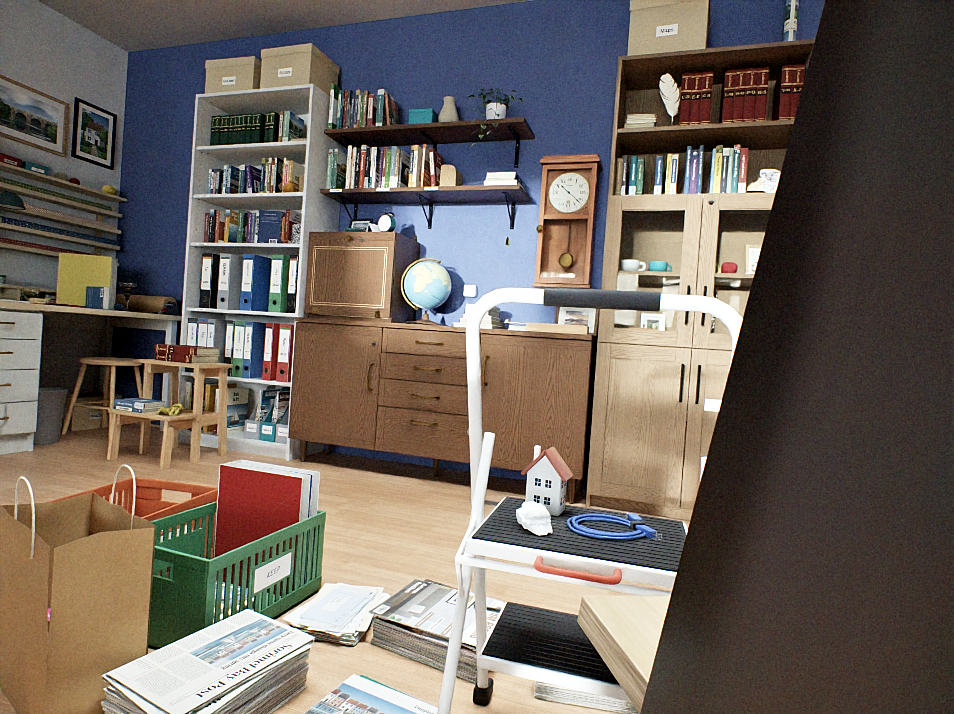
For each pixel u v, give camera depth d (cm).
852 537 12.5
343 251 294.9
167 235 372.8
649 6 248.8
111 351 379.4
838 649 12.7
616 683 81.9
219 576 117.7
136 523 106.5
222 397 298.8
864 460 12.3
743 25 264.4
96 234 371.9
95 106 364.6
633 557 72.1
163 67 375.4
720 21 267.5
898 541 11.4
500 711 107.5
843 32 13.8
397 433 276.8
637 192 256.1
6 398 269.5
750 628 15.6
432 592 138.2
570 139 289.4
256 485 147.7
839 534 12.9
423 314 292.8
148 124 379.0
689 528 19.0
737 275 235.8
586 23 287.4
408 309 306.4
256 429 313.8
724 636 16.7
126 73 385.2
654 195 243.3
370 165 304.5
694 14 242.0
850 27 13.6
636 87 274.7
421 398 272.9
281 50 309.1
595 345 262.8
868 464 12.2
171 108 372.9
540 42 294.9
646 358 243.6
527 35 297.1
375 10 315.6
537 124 294.9
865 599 12.1
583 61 287.7
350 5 312.5
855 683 12.2
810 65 14.8
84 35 356.5
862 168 12.9
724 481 17.3
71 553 92.4
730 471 17.0
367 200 318.0
